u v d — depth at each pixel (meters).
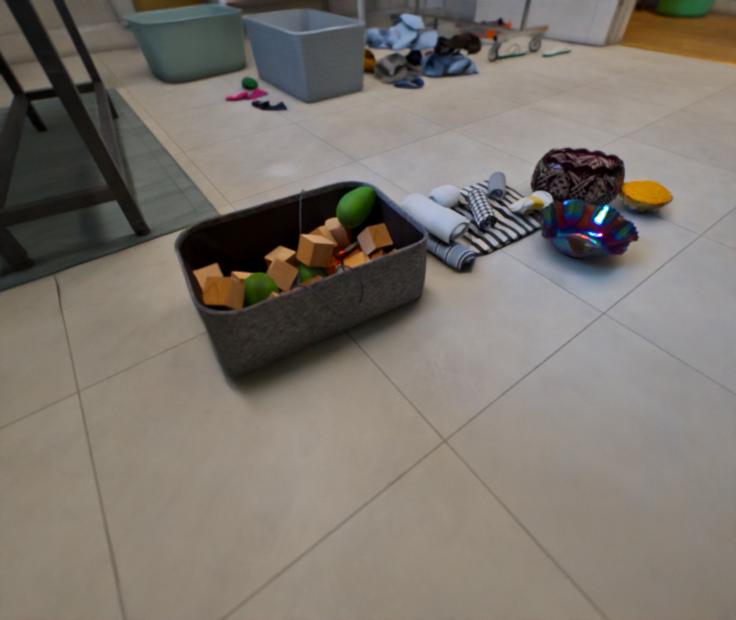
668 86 1.799
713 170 1.193
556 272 0.856
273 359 0.678
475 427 0.596
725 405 0.617
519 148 1.329
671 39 2.502
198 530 0.499
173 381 0.664
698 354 0.690
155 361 0.695
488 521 0.502
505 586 0.453
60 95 0.728
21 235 0.978
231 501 0.524
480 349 0.705
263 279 0.704
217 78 1.999
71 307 0.798
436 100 1.702
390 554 0.477
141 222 0.944
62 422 0.612
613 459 0.557
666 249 0.911
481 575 0.461
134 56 2.372
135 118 1.572
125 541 0.491
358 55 1.693
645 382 0.650
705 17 3.043
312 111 1.623
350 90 1.776
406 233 0.770
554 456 0.562
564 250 0.858
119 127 1.503
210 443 0.583
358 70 1.736
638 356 0.688
